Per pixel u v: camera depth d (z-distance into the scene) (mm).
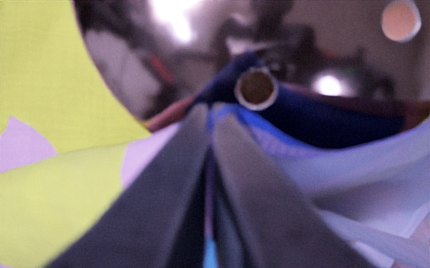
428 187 253
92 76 279
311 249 88
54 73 280
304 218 94
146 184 101
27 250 195
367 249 275
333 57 140
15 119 280
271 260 86
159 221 93
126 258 86
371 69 142
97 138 281
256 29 139
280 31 139
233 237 98
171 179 102
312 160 143
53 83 280
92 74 279
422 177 243
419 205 262
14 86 279
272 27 139
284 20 138
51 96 280
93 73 279
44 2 277
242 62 141
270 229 91
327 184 160
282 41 139
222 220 106
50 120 281
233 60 141
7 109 280
